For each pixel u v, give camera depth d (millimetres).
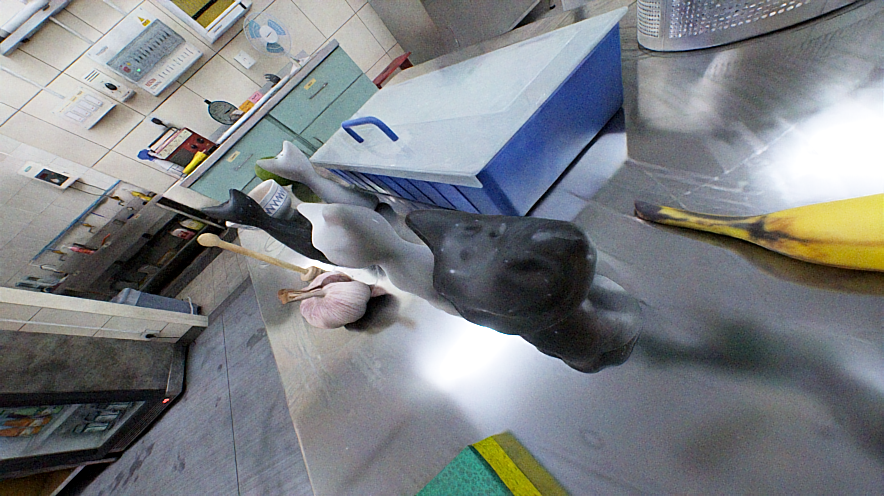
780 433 79
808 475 73
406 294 194
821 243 83
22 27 1118
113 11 1240
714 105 150
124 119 1414
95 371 1569
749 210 114
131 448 1719
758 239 99
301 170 236
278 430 1138
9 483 1670
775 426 80
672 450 88
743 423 84
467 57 413
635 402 99
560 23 310
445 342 155
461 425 126
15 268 3265
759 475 77
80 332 1738
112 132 1412
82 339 1719
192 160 1361
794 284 95
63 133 1325
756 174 120
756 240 99
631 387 102
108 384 1537
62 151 1350
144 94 1411
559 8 2061
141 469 1522
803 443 76
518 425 114
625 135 170
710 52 172
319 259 287
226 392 1507
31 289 3427
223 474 1163
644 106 176
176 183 1653
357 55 1866
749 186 119
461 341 150
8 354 1421
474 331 149
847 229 79
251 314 1893
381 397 157
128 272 3896
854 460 71
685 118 155
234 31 1484
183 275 3661
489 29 1884
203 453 1313
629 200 145
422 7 1587
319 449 159
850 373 79
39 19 1131
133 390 1588
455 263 51
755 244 106
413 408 143
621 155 163
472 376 136
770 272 100
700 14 161
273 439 1124
